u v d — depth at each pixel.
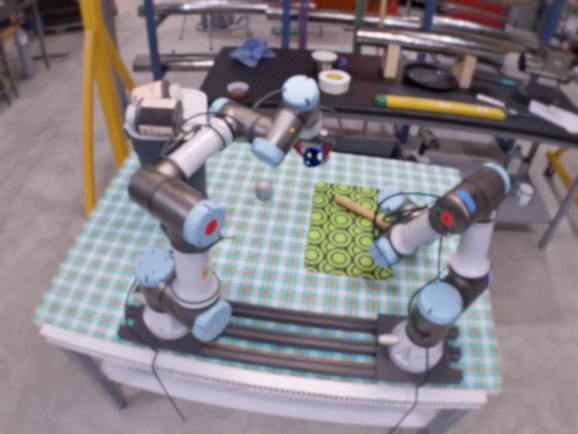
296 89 0.697
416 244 0.771
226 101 0.760
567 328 1.745
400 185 1.378
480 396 0.840
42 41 3.565
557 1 1.951
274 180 1.371
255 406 1.282
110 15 2.247
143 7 2.409
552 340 1.700
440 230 0.679
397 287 1.070
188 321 0.742
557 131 1.597
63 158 2.621
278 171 1.407
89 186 1.798
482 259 0.771
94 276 1.055
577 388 1.501
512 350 1.677
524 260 2.082
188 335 0.908
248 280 1.074
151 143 0.930
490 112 1.605
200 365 0.895
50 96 3.328
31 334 1.640
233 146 1.506
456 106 1.613
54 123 2.969
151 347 0.854
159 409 1.465
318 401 1.302
